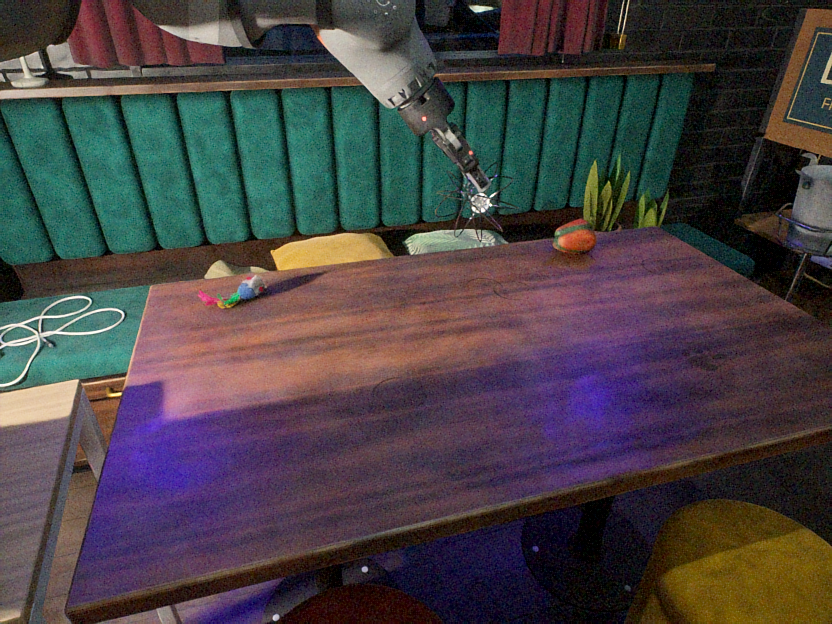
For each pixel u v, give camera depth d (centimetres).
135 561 56.8
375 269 114.8
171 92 152.1
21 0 57.8
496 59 186.0
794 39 185.5
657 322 97.4
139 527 60.3
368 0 63.4
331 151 178.5
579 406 78.0
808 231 152.2
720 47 208.1
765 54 215.0
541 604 130.0
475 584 134.2
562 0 174.5
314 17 63.6
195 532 59.8
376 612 82.7
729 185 244.8
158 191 169.3
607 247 125.0
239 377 83.3
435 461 68.9
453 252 122.2
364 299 103.9
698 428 74.2
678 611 86.2
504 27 173.6
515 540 144.9
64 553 140.9
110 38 147.1
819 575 88.2
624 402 78.8
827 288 217.7
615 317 98.8
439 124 77.3
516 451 70.4
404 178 189.3
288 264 164.9
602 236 130.4
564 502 66.0
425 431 73.5
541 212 221.3
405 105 77.0
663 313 100.1
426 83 74.4
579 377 83.7
